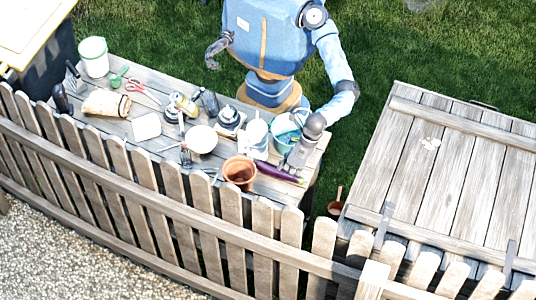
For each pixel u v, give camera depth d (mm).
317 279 2307
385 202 2476
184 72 3901
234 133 2580
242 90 3106
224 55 4029
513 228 2448
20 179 2770
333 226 2006
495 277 1932
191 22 4179
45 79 2873
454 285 2038
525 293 1951
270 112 2735
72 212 2755
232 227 2201
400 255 2003
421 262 1995
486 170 2636
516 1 4755
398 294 2106
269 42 2696
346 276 2126
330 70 2473
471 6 4574
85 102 2516
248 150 2513
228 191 2071
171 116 2602
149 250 2690
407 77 4061
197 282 2647
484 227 2439
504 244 2392
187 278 2653
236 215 2166
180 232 2428
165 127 2605
